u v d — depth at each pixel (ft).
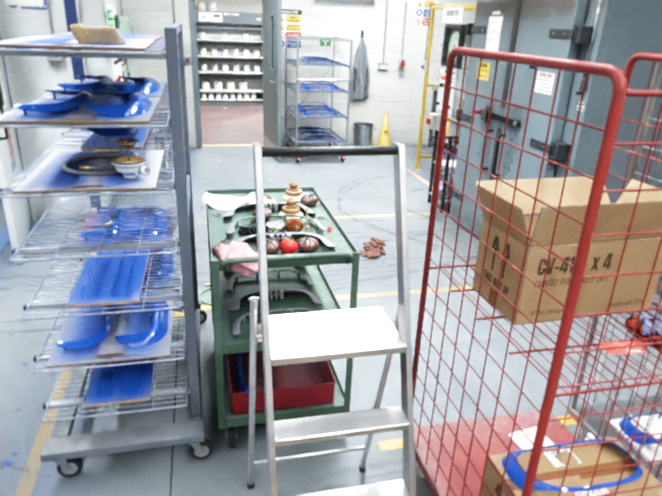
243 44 37.799
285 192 9.334
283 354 5.074
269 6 22.693
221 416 7.577
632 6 10.949
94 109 5.879
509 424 7.784
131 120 5.775
